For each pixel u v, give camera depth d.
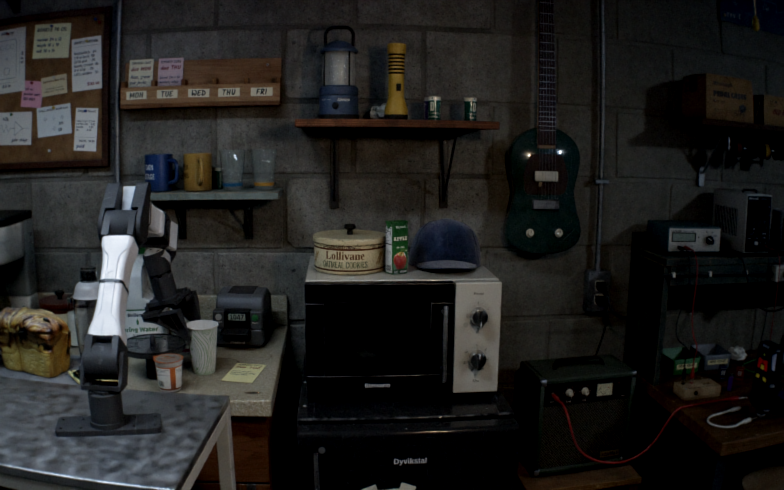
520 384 1.973
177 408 1.240
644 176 2.042
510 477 1.470
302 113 1.928
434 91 1.952
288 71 1.908
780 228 1.908
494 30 1.947
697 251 1.871
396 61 1.722
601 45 1.946
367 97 1.939
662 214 2.064
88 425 1.103
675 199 2.061
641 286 1.976
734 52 2.015
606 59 1.982
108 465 0.986
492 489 1.470
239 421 1.438
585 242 2.052
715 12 1.991
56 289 1.929
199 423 1.178
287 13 1.885
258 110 1.916
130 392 1.303
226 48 1.883
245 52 1.890
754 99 1.904
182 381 1.499
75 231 1.913
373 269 1.642
